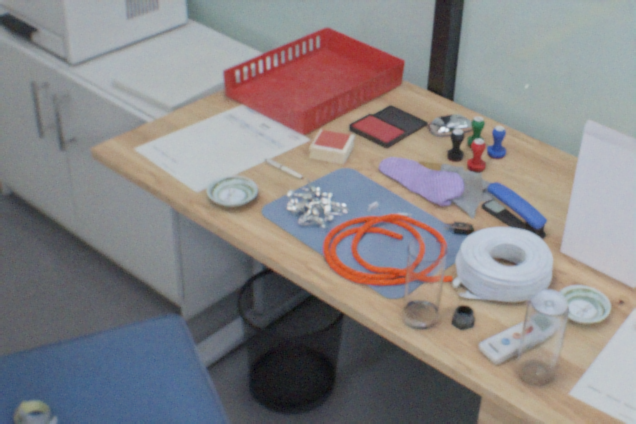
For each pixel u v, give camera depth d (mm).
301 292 2467
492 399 1544
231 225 1826
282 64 2347
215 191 1893
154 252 2541
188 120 2123
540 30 2128
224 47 2662
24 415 1691
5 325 2540
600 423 1499
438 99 2310
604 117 2132
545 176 2074
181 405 1785
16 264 2746
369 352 2596
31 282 2690
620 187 1714
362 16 2448
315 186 1955
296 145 2079
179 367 1856
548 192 2024
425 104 2283
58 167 2678
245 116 2159
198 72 2486
